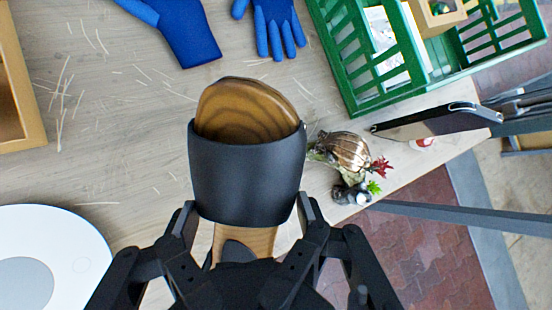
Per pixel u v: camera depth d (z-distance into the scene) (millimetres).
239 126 171
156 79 363
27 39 311
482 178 2000
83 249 292
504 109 840
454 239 1791
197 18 381
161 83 365
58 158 308
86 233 295
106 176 325
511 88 2286
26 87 293
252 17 437
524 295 2005
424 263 1650
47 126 308
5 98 293
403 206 1084
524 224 699
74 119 319
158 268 138
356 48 441
